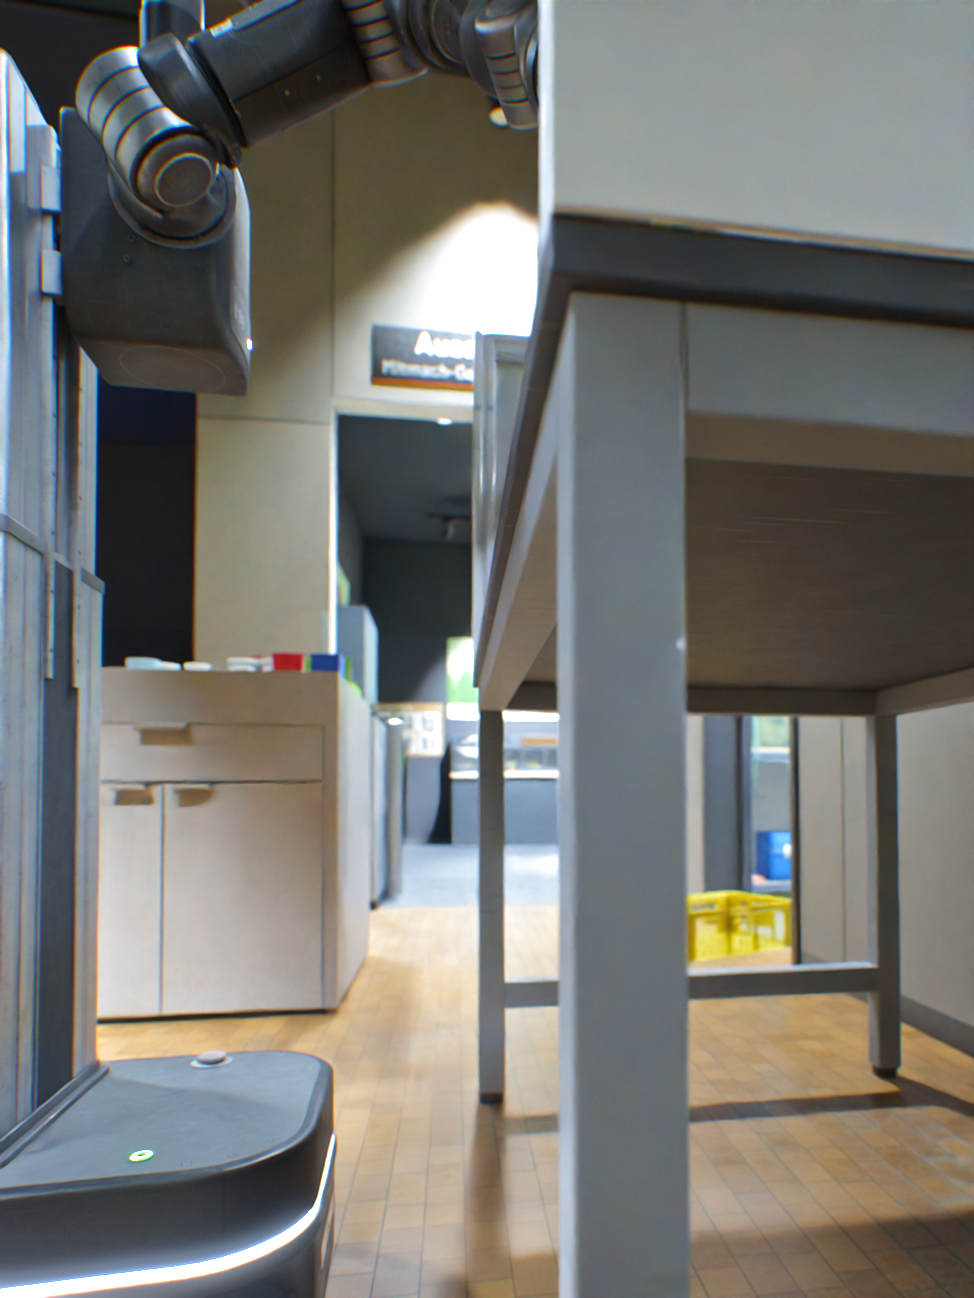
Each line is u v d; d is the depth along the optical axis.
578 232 0.349
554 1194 1.247
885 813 1.768
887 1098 1.636
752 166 0.356
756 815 4.733
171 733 2.222
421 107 4.528
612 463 0.359
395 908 4.459
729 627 1.090
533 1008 2.349
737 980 1.705
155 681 2.219
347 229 4.445
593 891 0.352
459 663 10.416
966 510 0.641
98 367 0.938
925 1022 2.073
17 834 0.814
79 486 0.951
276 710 2.268
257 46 0.774
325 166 4.435
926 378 0.385
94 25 4.577
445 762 10.363
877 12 0.368
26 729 0.832
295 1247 0.807
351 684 2.611
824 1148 1.406
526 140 4.619
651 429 0.362
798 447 0.402
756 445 0.399
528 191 4.613
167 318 0.882
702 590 0.892
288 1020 2.225
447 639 10.407
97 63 0.752
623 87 0.347
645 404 0.362
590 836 0.353
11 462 0.810
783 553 0.755
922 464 0.423
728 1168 1.332
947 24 0.373
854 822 2.458
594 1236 0.349
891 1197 1.233
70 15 4.018
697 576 0.835
